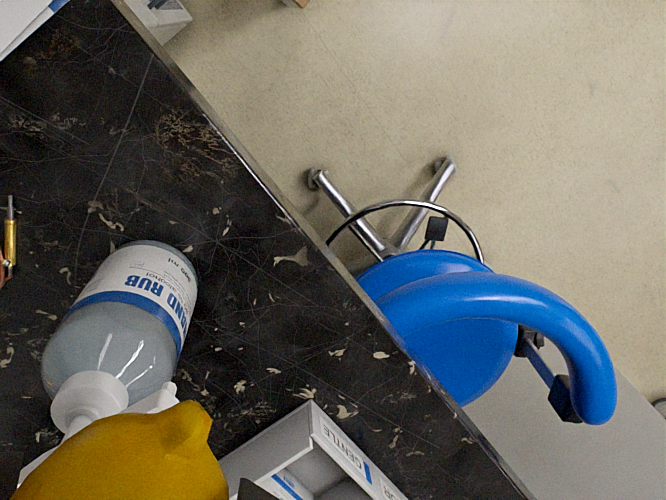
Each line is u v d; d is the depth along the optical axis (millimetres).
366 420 464
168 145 360
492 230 1537
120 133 354
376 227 1504
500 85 1380
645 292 1659
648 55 1383
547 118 1424
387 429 469
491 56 1351
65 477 111
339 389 449
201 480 118
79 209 372
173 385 228
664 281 1649
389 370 446
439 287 767
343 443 450
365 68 1336
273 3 1264
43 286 392
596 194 1520
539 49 1354
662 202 1546
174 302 333
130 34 332
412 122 1398
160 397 216
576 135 1448
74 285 393
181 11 1160
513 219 1529
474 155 1446
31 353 412
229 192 376
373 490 446
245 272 401
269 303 412
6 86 338
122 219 377
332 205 1468
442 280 779
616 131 1453
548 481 1228
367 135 1401
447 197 1487
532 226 1542
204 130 358
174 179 369
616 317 1686
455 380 1088
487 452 490
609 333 1707
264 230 389
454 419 471
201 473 118
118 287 315
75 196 368
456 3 1297
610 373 830
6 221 364
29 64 335
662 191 1532
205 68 1306
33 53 332
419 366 456
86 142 355
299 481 476
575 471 1208
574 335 792
